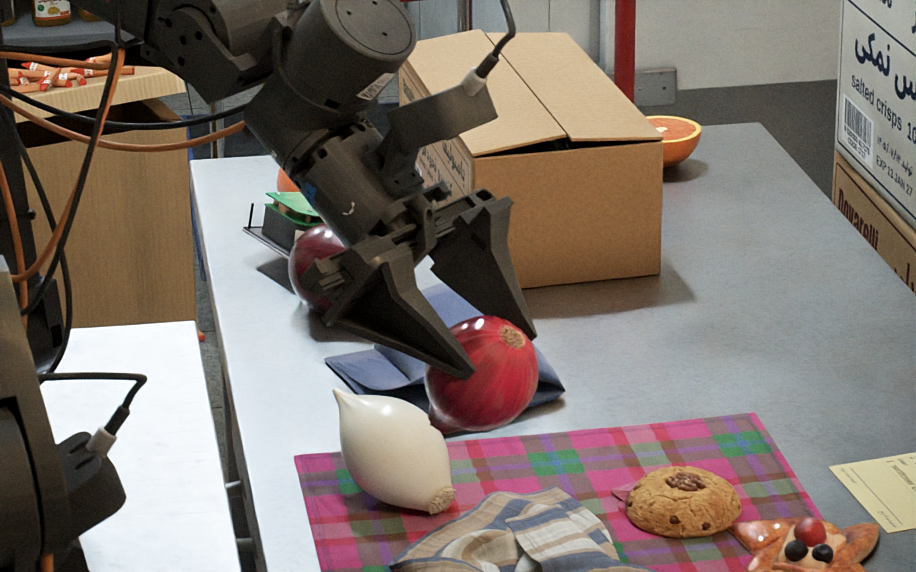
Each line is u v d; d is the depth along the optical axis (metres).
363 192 1.265
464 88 1.235
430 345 1.243
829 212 2.130
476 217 1.301
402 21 1.274
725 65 4.084
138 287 3.461
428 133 1.229
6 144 1.489
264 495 1.601
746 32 4.074
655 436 1.689
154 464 1.571
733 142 2.319
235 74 1.281
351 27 1.246
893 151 2.173
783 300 1.933
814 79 4.126
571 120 1.981
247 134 1.319
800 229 2.089
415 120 1.232
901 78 2.139
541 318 1.901
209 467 1.568
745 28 4.071
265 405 1.741
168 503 1.517
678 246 2.052
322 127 1.276
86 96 3.342
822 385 1.772
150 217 3.442
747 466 1.641
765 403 1.743
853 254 2.030
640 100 4.058
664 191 2.186
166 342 1.769
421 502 1.559
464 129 1.225
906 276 2.152
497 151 1.921
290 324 1.889
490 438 1.686
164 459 1.579
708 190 2.188
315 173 1.274
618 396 1.758
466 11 3.747
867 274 1.986
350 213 1.266
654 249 1.981
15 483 0.796
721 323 1.889
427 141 1.231
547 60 2.152
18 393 0.818
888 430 1.694
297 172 1.299
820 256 2.027
